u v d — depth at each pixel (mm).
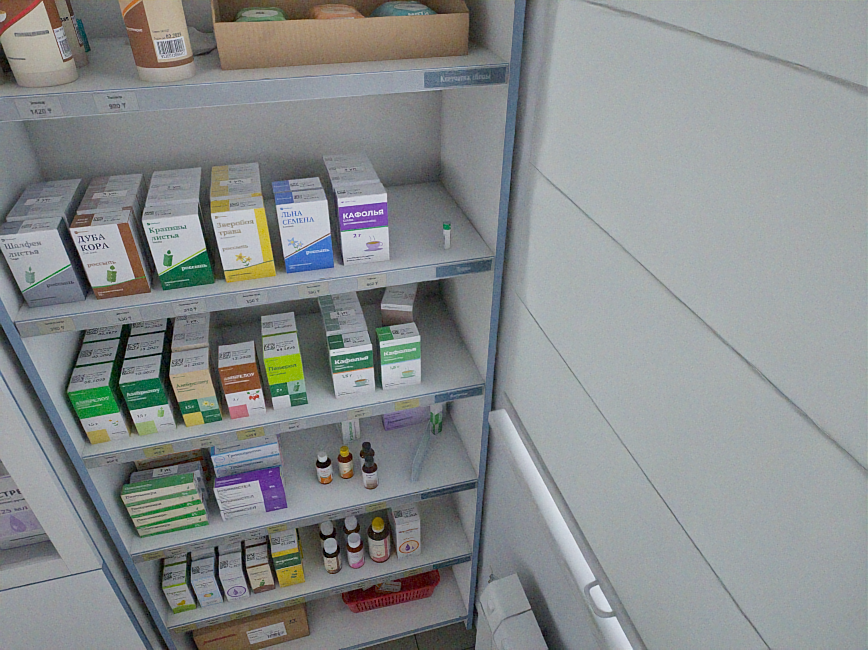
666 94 581
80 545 1147
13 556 1210
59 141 1093
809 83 429
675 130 577
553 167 838
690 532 653
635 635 799
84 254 904
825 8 410
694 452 624
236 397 1130
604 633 846
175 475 1292
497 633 1168
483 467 1397
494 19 906
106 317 934
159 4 740
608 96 679
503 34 882
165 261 946
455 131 1176
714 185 537
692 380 609
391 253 1071
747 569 572
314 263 1017
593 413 830
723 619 618
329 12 902
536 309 971
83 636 1305
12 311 907
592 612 871
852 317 425
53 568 1163
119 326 1181
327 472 1382
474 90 1037
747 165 497
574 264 819
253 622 1618
